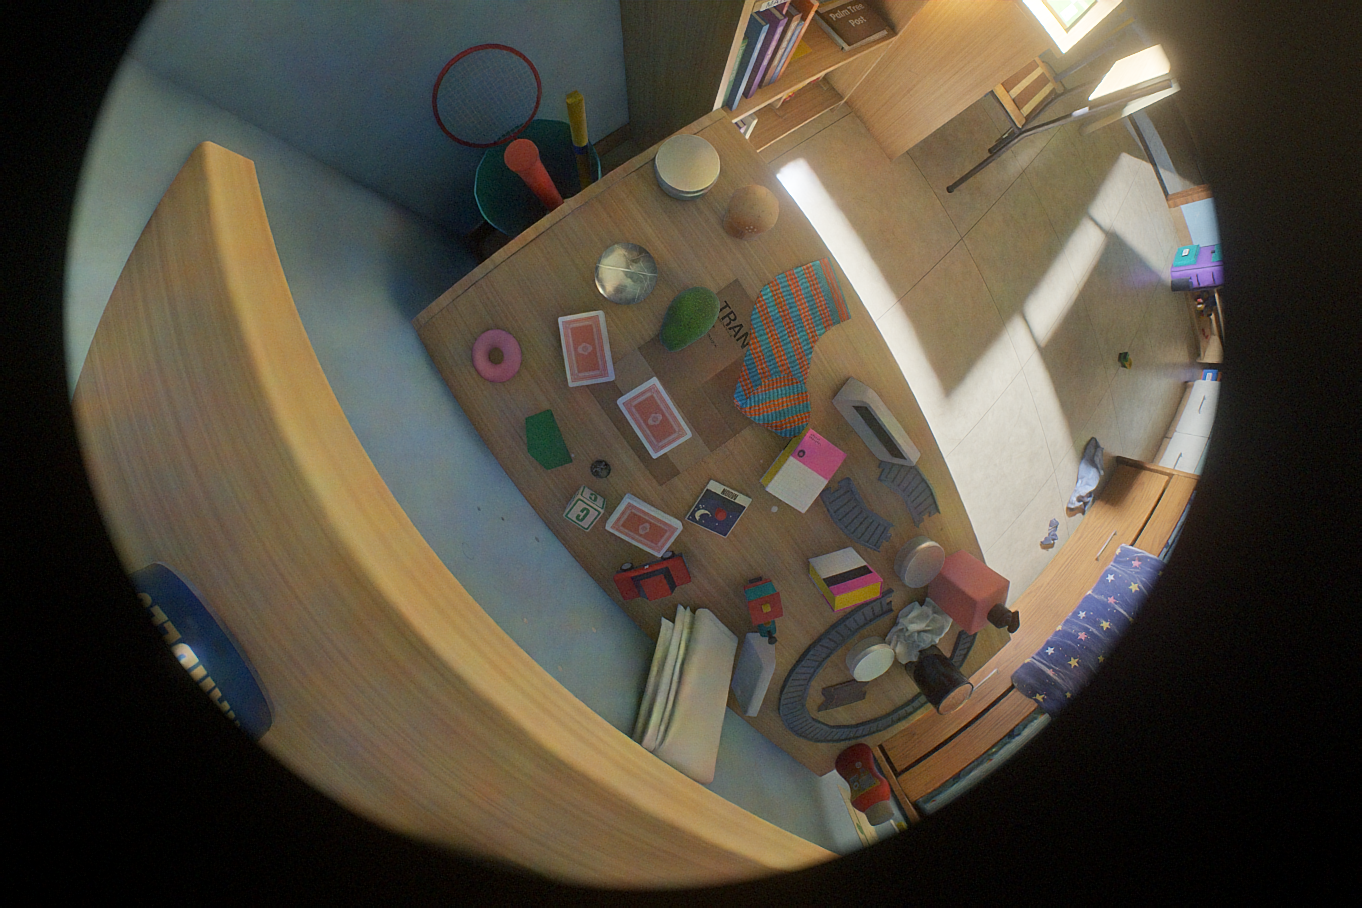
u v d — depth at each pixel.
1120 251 1.104
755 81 0.627
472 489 0.402
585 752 0.051
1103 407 1.065
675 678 0.351
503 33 0.500
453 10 0.403
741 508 0.479
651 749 0.254
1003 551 1.041
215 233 0.053
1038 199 1.117
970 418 1.076
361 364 0.352
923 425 0.490
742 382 0.487
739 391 0.486
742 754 0.370
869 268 1.105
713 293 0.454
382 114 0.483
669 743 0.265
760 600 0.421
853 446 0.490
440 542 0.297
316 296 0.332
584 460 0.492
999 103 0.726
